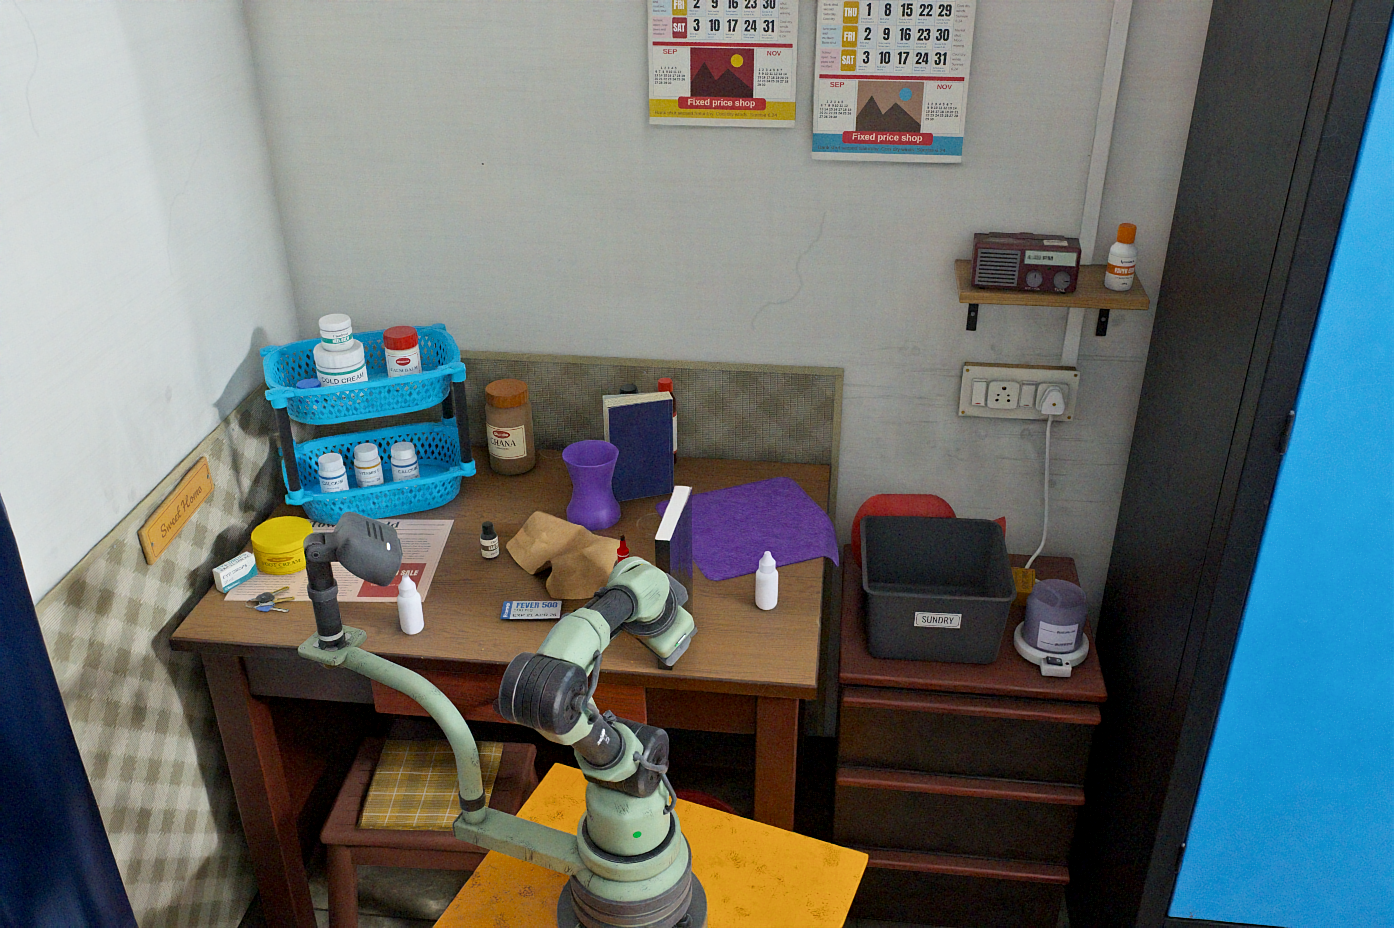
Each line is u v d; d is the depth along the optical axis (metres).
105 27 1.624
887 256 2.044
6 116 1.444
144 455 1.771
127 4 1.669
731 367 2.167
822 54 1.884
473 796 1.435
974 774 2.040
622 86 1.966
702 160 2.006
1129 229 1.856
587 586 1.861
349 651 1.452
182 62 1.813
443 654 1.746
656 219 2.064
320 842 2.218
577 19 1.925
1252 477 1.423
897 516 2.112
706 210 2.045
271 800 1.960
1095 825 2.076
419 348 2.130
